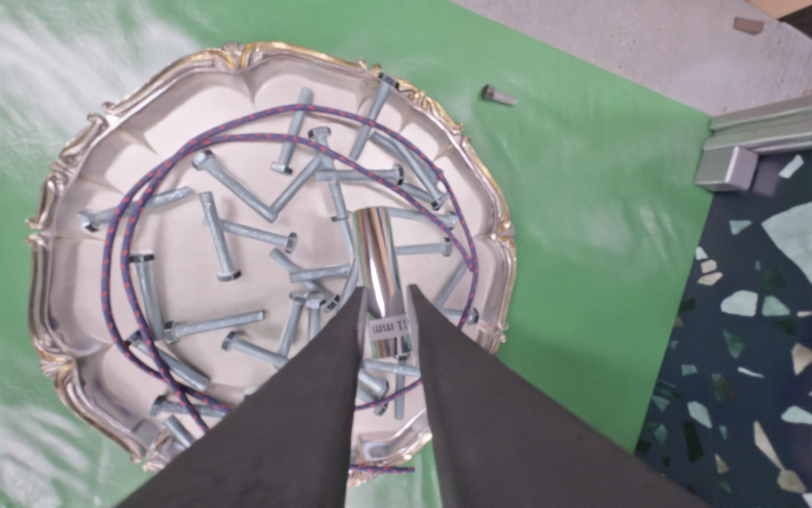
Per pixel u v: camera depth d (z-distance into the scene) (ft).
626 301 0.978
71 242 0.625
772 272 0.836
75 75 0.607
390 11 0.718
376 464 0.816
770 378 0.800
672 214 0.975
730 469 0.835
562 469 0.165
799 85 5.012
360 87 0.701
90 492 0.707
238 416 0.209
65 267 0.626
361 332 0.349
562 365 0.955
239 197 0.657
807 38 4.918
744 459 0.814
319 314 0.718
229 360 0.733
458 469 0.171
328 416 0.208
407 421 0.857
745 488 0.802
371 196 0.758
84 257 0.644
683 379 0.976
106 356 0.675
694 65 4.516
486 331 0.852
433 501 0.914
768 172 0.885
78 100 0.613
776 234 0.844
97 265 0.651
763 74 4.820
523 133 0.829
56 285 0.618
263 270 0.725
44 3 0.583
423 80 0.754
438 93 0.766
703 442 0.899
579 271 0.925
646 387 1.043
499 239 0.802
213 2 0.641
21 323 0.638
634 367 1.020
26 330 0.641
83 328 0.660
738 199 0.938
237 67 0.635
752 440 0.807
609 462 0.168
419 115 0.736
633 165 0.919
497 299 0.836
